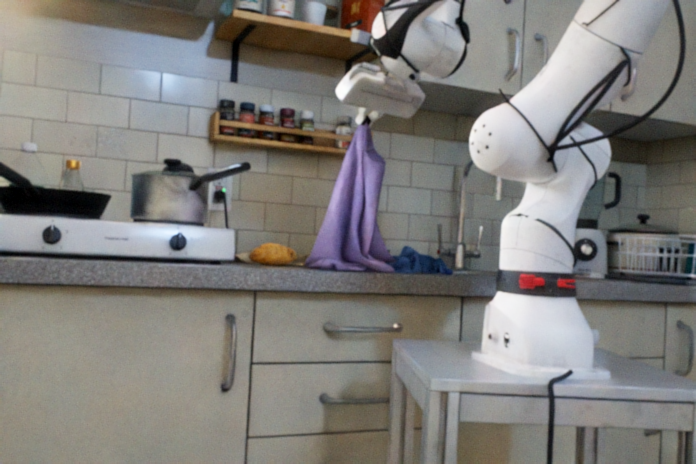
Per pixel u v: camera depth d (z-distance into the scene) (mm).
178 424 1298
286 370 1380
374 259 1471
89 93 1781
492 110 1040
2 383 1184
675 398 903
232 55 1927
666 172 2427
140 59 1836
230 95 1921
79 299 1232
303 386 1393
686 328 1761
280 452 1374
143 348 1274
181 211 1437
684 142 2364
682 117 2149
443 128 2183
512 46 1905
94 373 1241
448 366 989
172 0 1753
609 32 951
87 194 1357
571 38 991
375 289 1412
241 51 1941
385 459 1463
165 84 1853
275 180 1970
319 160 2022
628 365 1094
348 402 1384
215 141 1884
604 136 959
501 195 1946
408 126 2135
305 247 2004
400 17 1214
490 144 1018
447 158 2188
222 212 1911
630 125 936
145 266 1237
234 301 1340
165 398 1289
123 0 1773
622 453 1713
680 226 2358
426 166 2159
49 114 1743
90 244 1313
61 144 1754
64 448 1222
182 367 1301
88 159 1778
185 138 1873
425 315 1502
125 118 1814
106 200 1418
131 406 1265
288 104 1986
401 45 1239
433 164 2168
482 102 2009
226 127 1861
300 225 1998
